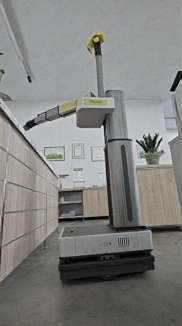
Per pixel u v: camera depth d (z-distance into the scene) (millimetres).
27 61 4502
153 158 2641
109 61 4644
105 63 4703
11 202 929
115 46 4208
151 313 666
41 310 724
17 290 912
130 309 698
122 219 1133
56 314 692
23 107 6063
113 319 644
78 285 931
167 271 1050
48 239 2277
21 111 6018
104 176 5638
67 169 5608
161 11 3484
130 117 6271
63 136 5893
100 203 4738
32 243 1301
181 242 1738
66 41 4012
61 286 930
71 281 984
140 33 3917
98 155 5799
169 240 1851
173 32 3935
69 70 4879
